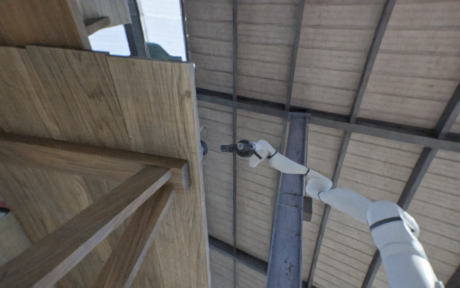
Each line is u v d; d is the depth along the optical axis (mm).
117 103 628
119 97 617
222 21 4825
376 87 4161
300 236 2537
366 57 4031
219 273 9506
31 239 1129
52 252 381
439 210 4693
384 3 3648
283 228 2628
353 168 5021
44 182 888
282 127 5287
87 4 706
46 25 594
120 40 5957
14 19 609
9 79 679
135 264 546
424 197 4686
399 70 3928
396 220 734
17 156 777
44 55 611
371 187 5038
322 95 4594
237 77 5210
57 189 892
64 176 844
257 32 4592
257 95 5195
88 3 709
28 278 343
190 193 730
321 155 5188
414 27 3656
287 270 2274
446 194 4504
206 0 4783
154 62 542
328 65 4314
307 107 4828
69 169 750
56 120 716
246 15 4550
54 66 620
